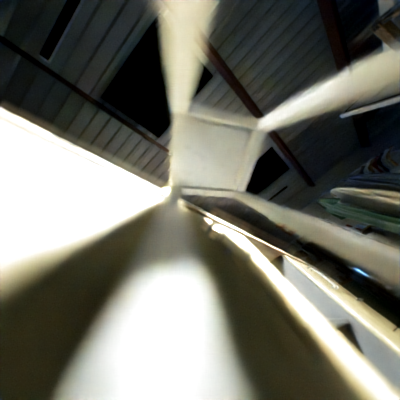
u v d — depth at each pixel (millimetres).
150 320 56
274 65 2105
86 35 1565
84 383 63
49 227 122
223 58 1927
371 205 1231
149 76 1846
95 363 70
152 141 2152
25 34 1459
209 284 178
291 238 3049
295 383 123
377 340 438
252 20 1790
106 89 1817
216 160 424
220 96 2163
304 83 2355
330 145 3175
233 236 503
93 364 69
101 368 70
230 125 356
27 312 72
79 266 107
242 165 437
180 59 158
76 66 1660
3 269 81
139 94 1922
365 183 1288
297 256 1804
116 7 1498
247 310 175
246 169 427
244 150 428
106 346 77
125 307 100
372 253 142
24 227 110
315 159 3322
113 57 1693
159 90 1947
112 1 1472
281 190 3312
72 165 263
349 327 491
